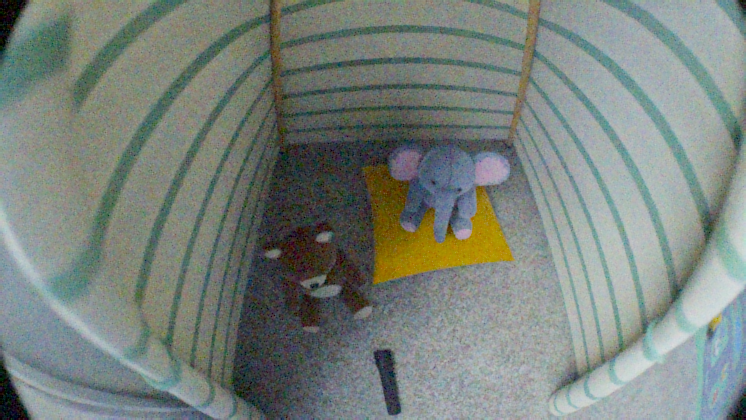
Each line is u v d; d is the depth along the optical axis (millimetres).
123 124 123
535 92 503
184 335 255
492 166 447
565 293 514
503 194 754
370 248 672
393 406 431
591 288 375
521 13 355
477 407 434
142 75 126
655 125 153
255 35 340
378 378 489
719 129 60
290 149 897
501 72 530
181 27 149
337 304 590
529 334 518
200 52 200
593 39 211
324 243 444
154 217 191
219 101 291
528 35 391
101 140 102
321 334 548
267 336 541
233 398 270
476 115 711
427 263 574
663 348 112
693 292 76
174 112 192
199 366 291
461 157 439
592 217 357
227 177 390
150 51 124
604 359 298
